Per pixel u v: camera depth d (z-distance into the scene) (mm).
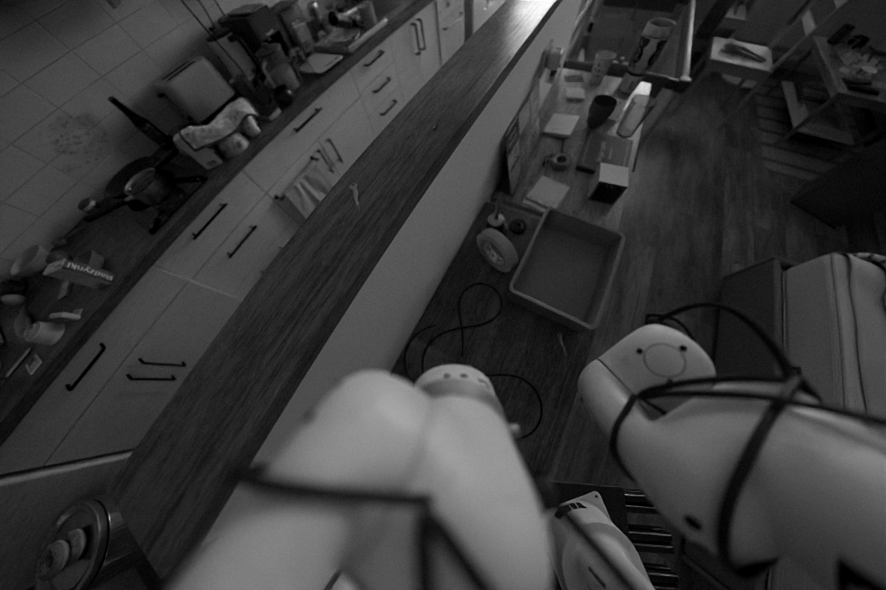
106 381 756
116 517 725
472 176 532
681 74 968
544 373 529
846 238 1273
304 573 55
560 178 787
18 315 681
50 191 778
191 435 236
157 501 214
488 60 445
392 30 1203
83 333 653
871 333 679
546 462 463
